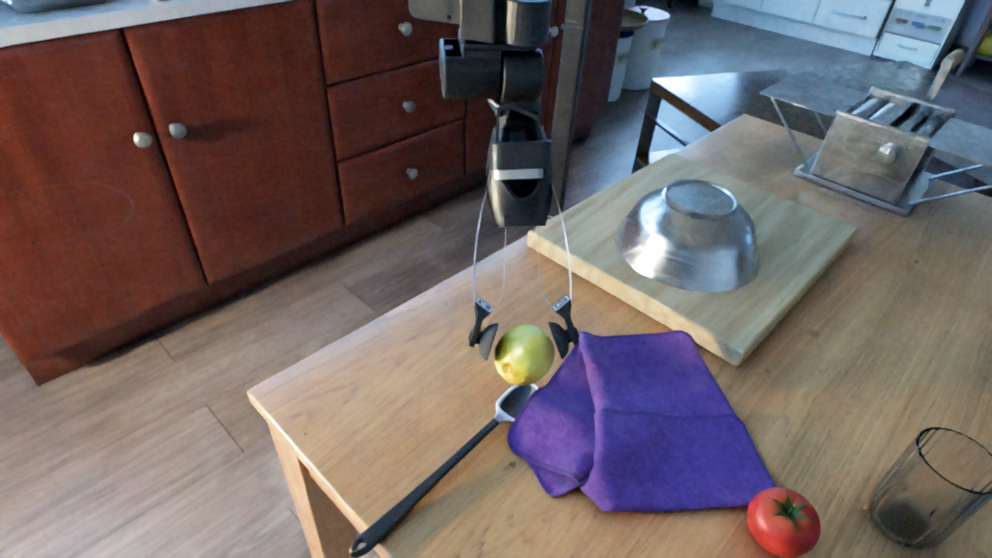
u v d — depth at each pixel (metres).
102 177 1.207
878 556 0.512
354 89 1.550
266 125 1.418
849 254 0.886
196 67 1.239
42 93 1.066
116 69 1.133
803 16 4.015
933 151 1.070
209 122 1.314
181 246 1.407
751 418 0.627
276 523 1.152
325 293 1.706
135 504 1.167
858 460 0.591
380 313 1.650
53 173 1.139
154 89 1.200
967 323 0.771
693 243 0.736
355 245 1.900
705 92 1.912
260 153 1.442
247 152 1.415
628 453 0.557
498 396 0.634
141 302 1.400
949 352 0.724
